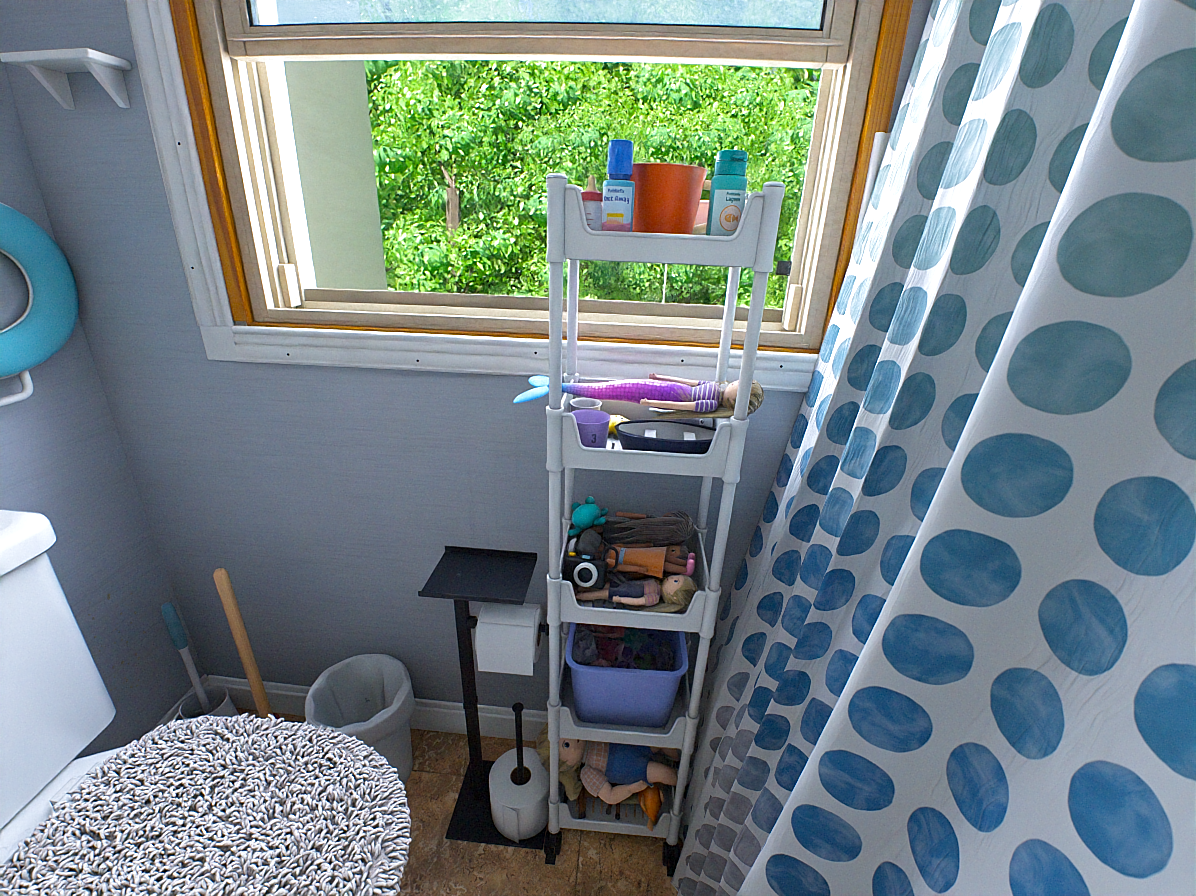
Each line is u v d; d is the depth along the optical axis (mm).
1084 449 317
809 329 831
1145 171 275
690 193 606
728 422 645
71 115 770
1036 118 406
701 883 785
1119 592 302
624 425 727
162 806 624
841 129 719
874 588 533
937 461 483
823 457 678
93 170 801
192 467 1011
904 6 644
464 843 1009
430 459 962
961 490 359
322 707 1052
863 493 528
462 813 1056
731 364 837
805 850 480
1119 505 307
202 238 821
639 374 852
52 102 765
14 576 640
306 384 921
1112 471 310
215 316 870
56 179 811
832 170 743
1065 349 311
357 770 687
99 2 707
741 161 552
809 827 473
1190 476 275
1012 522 344
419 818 1049
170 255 847
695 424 729
